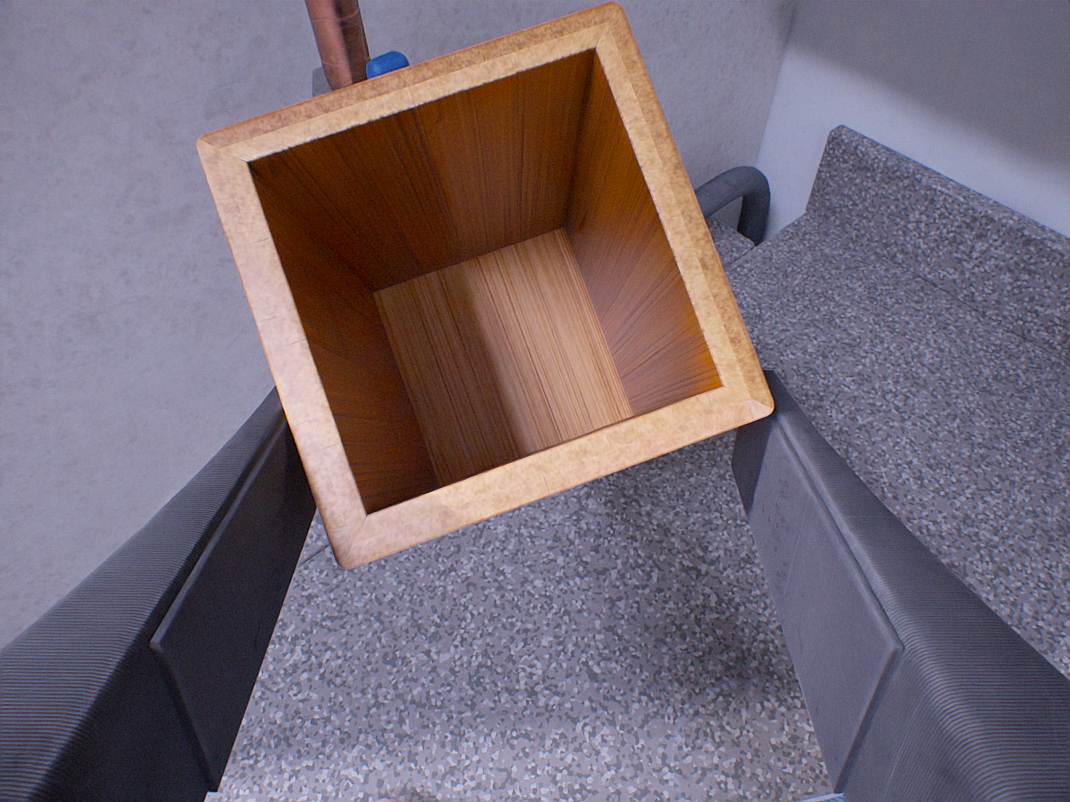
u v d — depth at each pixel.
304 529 0.118
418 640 0.317
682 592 0.328
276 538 0.105
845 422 0.383
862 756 0.083
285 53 0.245
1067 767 0.061
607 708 0.299
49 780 0.059
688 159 0.450
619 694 0.302
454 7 0.277
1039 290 0.393
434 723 0.296
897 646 0.075
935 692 0.069
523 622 0.321
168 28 0.217
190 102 0.234
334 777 0.285
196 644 0.081
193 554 0.083
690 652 0.312
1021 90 0.360
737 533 0.345
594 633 0.318
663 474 0.366
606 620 0.321
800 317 0.429
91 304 0.252
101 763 0.065
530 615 0.323
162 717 0.075
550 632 0.318
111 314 0.259
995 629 0.075
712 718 0.296
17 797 0.057
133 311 0.264
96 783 0.064
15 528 0.285
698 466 0.368
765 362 0.409
